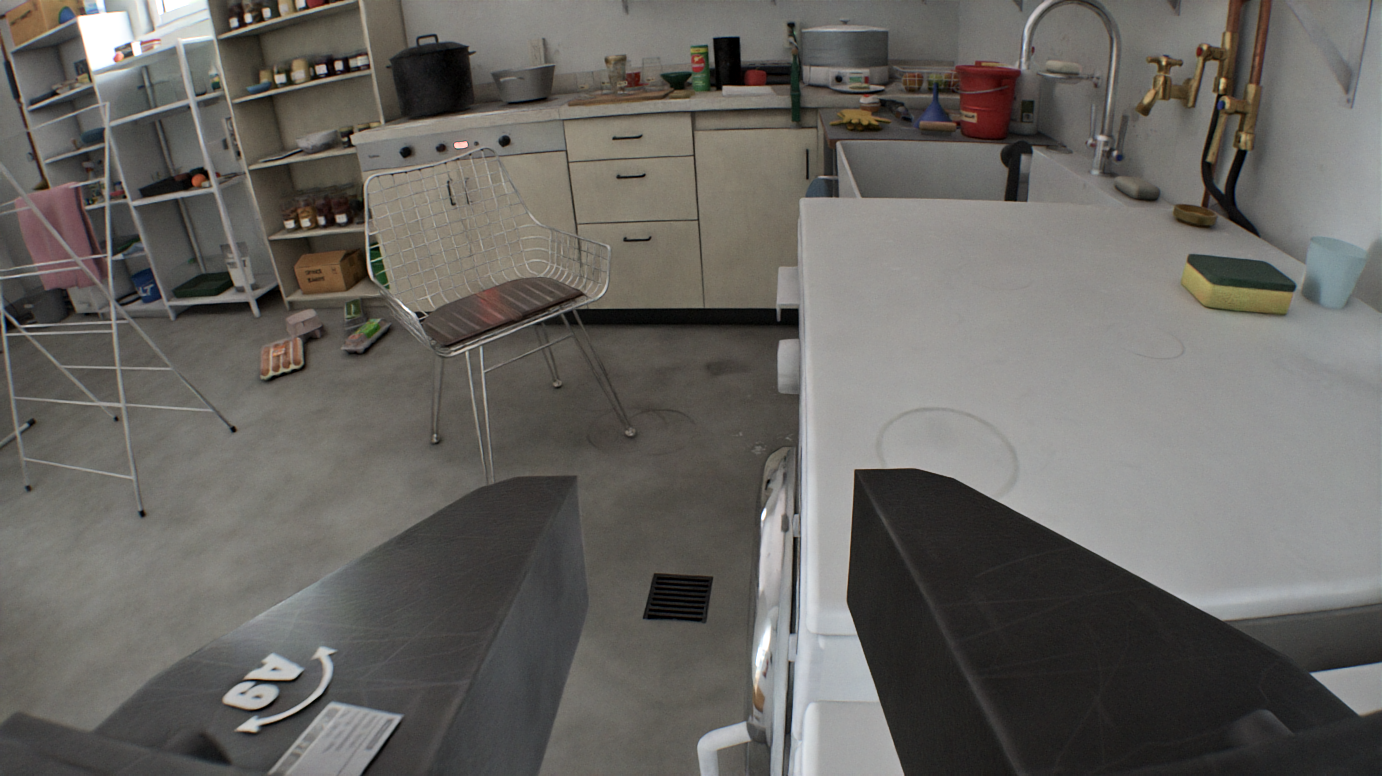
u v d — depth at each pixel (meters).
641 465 1.868
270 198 2.983
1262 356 0.425
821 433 0.391
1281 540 0.266
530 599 0.075
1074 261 0.616
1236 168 0.763
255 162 2.851
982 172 1.496
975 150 1.475
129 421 2.262
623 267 2.497
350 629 0.062
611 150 2.275
